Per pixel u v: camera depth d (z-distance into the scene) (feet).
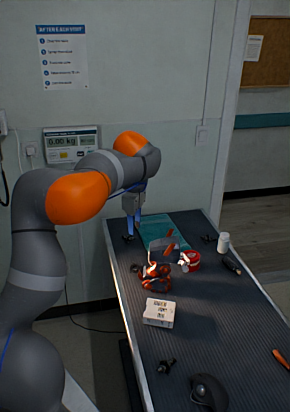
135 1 4.840
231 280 4.664
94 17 4.829
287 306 7.825
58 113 5.372
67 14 4.742
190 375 3.430
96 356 6.642
